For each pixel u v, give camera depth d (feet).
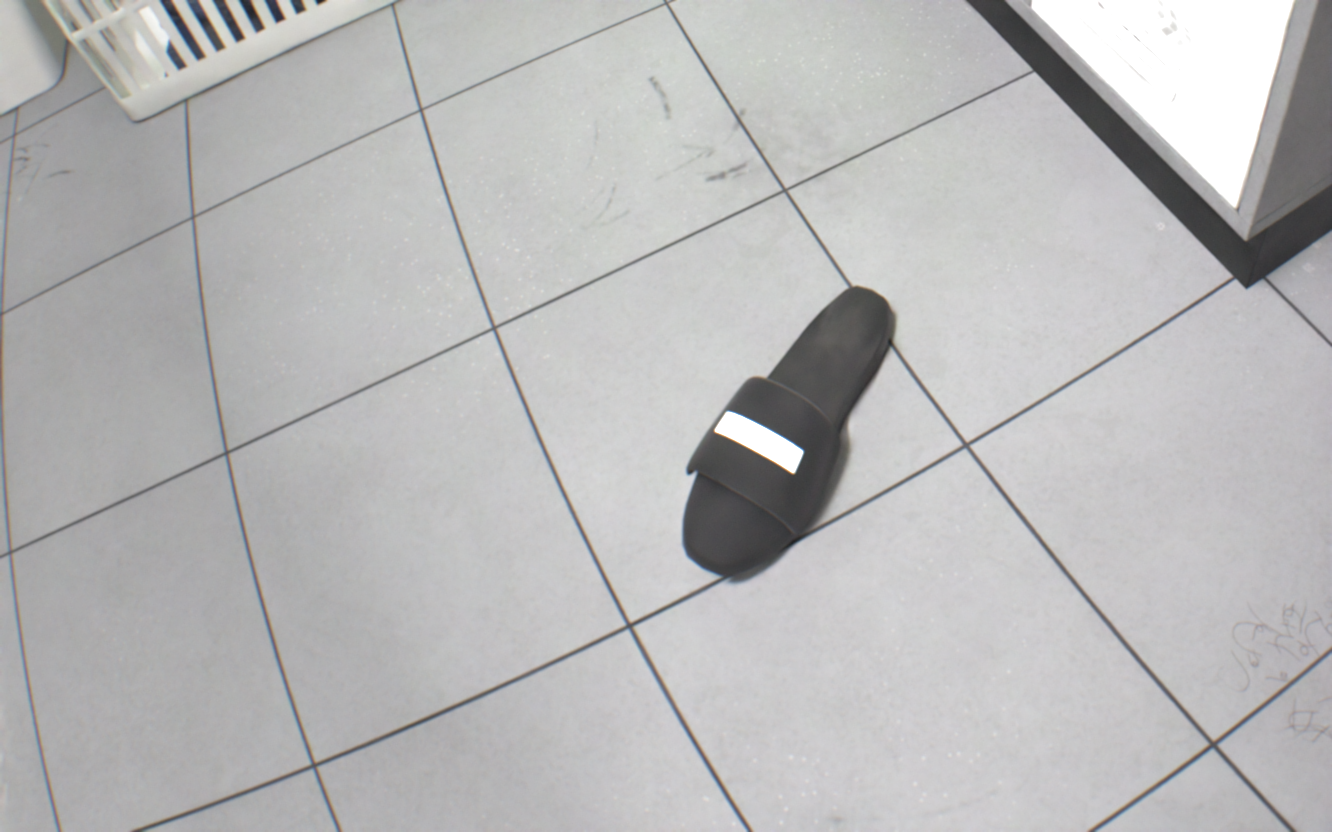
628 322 2.797
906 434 2.642
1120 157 3.347
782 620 2.239
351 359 2.565
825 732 2.046
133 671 1.708
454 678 1.977
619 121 3.323
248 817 1.546
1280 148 2.525
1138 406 2.746
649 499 2.424
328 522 2.195
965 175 3.278
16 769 1.345
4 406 2.120
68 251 2.598
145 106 3.032
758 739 2.012
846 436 2.622
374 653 1.970
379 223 2.921
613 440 2.530
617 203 3.089
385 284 2.766
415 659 1.987
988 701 2.140
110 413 2.233
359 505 2.253
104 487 2.060
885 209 3.164
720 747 1.983
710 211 3.103
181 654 1.797
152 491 2.104
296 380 2.478
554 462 2.457
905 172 3.270
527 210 3.032
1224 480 2.597
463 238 2.927
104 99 3.110
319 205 2.934
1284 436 2.694
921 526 2.458
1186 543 2.465
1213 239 3.077
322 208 2.927
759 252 3.014
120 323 2.461
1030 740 2.075
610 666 2.085
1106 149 3.388
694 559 2.239
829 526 2.434
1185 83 2.711
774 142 3.316
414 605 2.091
